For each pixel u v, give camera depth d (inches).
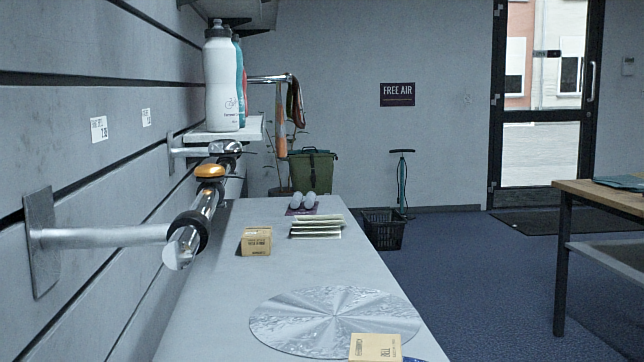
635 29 204.49
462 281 135.25
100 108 23.17
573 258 151.26
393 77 198.24
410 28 195.83
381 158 202.97
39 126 16.92
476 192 209.11
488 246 163.93
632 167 214.01
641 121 211.08
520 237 172.86
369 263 47.74
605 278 135.39
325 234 57.31
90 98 21.91
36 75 18.02
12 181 15.02
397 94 199.22
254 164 198.48
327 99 197.15
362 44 195.06
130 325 26.91
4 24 14.85
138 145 29.70
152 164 33.09
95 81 24.22
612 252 94.58
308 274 45.22
